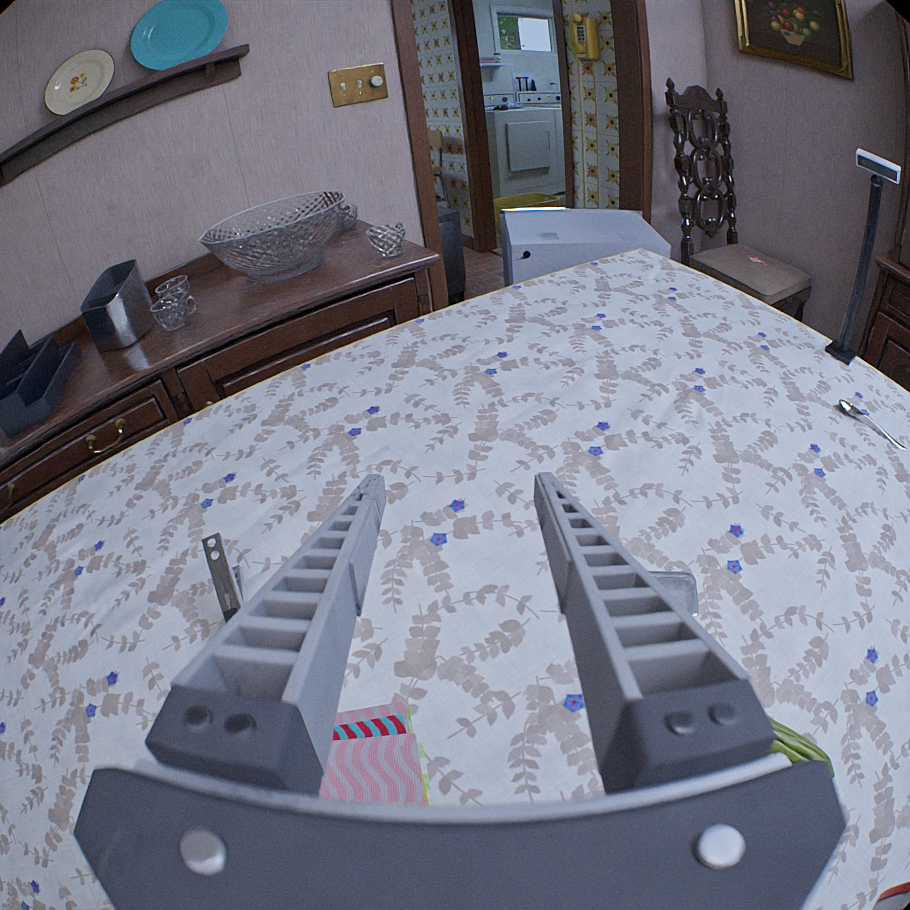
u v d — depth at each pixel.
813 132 1.234
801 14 0.858
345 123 1.104
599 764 0.069
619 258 1.085
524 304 0.928
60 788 0.316
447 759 0.366
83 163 0.788
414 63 1.057
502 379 0.748
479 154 2.715
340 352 0.864
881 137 0.953
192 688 0.062
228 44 0.798
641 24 1.217
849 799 0.249
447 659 0.437
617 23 1.283
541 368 0.760
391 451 0.655
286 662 0.070
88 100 0.662
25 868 0.217
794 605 0.416
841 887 0.182
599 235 1.568
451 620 0.468
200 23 0.705
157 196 0.964
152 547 0.569
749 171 1.641
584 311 0.890
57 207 0.811
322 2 0.828
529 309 0.911
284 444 0.691
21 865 0.218
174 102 0.831
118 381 0.758
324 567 0.103
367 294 0.956
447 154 2.920
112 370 0.799
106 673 0.432
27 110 0.586
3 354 0.699
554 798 0.330
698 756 0.050
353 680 0.428
